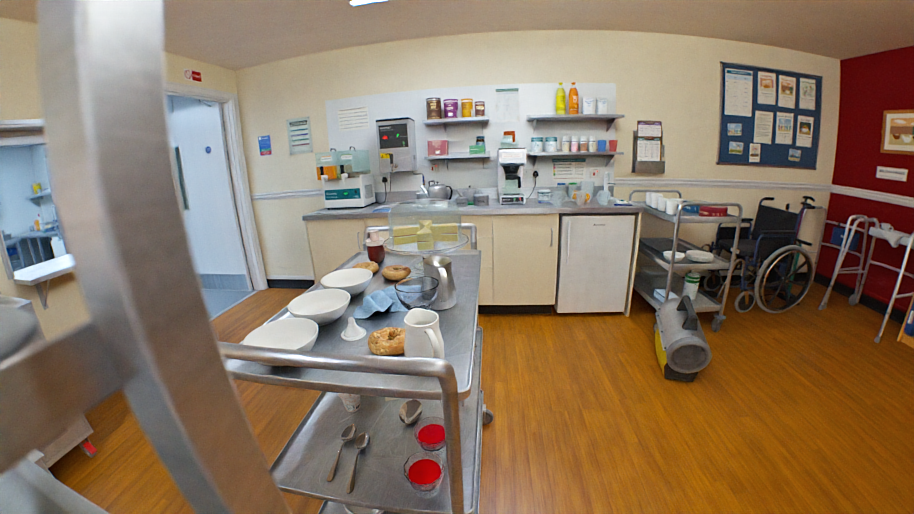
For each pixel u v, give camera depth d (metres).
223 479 0.087
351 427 0.827
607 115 2.349
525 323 2.450
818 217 2.517
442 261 0.840
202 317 0.088
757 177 2.521
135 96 0.064
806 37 1.819
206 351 0.088
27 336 0.061
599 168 2.667
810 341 1.744
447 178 2.876
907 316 1.416
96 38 0.050
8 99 0.982
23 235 3.132
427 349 0.541
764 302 2.130
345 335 0.677
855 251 2.158
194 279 0.086
